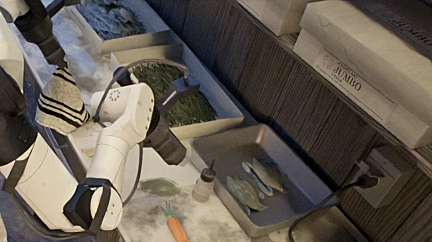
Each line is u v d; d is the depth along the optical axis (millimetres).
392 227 1284
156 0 2095
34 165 827
